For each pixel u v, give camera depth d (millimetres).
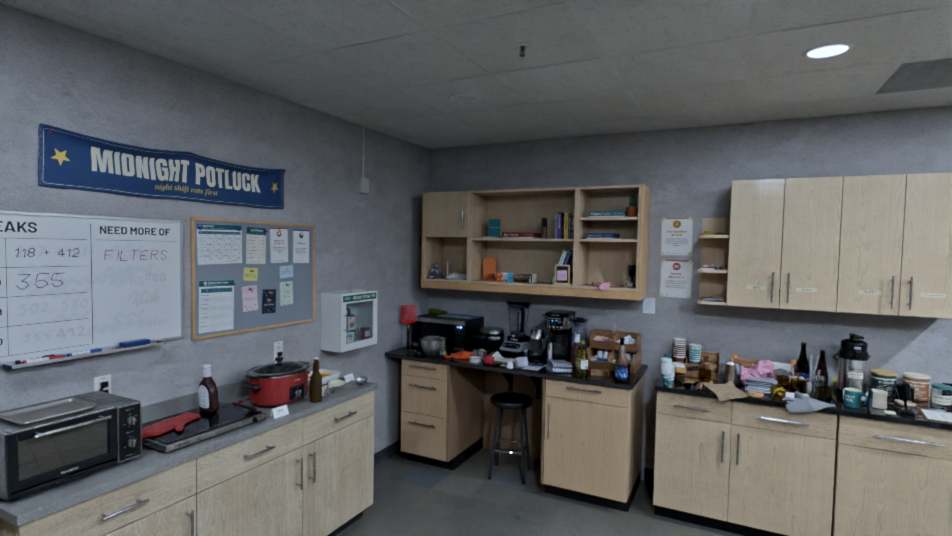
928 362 3241
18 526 1704
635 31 2160
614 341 3906
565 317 3970
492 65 2594
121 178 2397
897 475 2852
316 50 2434
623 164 4030
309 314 3500
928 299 2970
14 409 1980
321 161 3563
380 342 4240
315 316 3567
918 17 1995
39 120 2123
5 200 2034
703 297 3796
